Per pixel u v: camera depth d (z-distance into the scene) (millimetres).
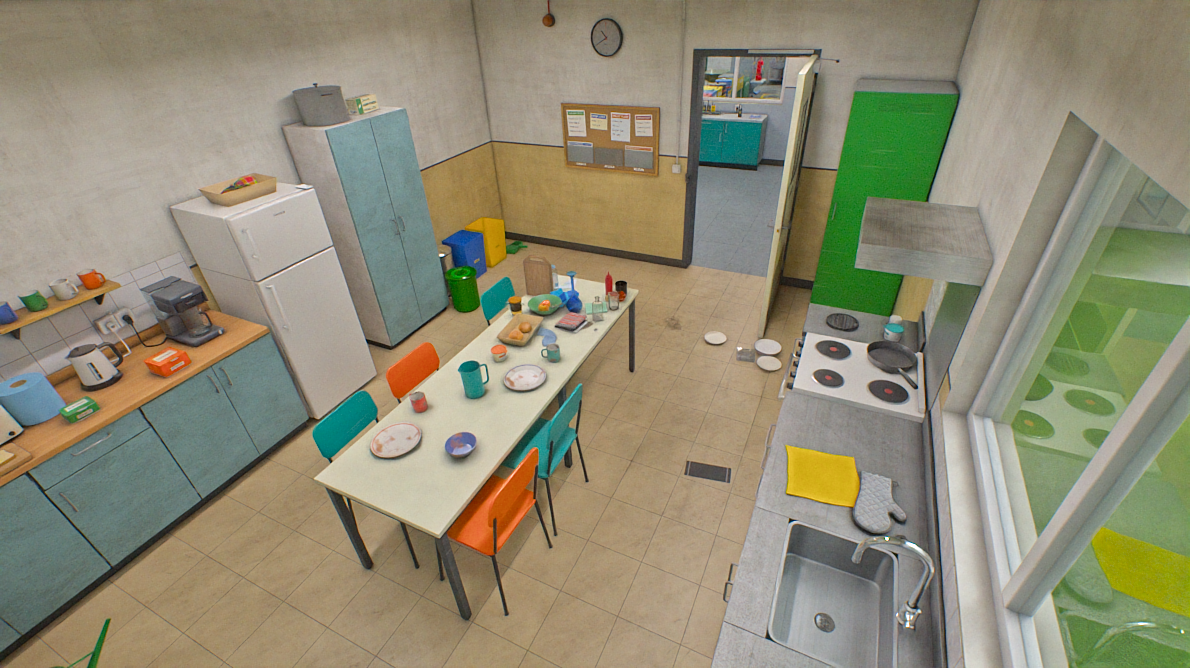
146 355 3207
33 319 2716
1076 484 1268
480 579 2865
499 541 2531
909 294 3835
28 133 2701
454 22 5190
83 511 2727
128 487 2891
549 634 2607
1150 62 1179
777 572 1877
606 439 3706
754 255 6052
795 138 3751
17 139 2670
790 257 5266
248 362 3361
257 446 3539
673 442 3655
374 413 3003
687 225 5566
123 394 2894
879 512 2033
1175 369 1022
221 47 3407
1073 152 1632
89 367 2884
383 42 4502
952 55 3940
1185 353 1002
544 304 3683
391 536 3115
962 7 3781
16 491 2471
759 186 8029
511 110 5779
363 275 4338
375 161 4101
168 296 3097
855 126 3936
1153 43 1185
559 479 3422
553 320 3636
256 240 3239
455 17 5188
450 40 5191
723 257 6041
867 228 2292
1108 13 1468
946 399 2212
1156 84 1133
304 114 3772
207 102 3401
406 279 4664
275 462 3650
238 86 3547
